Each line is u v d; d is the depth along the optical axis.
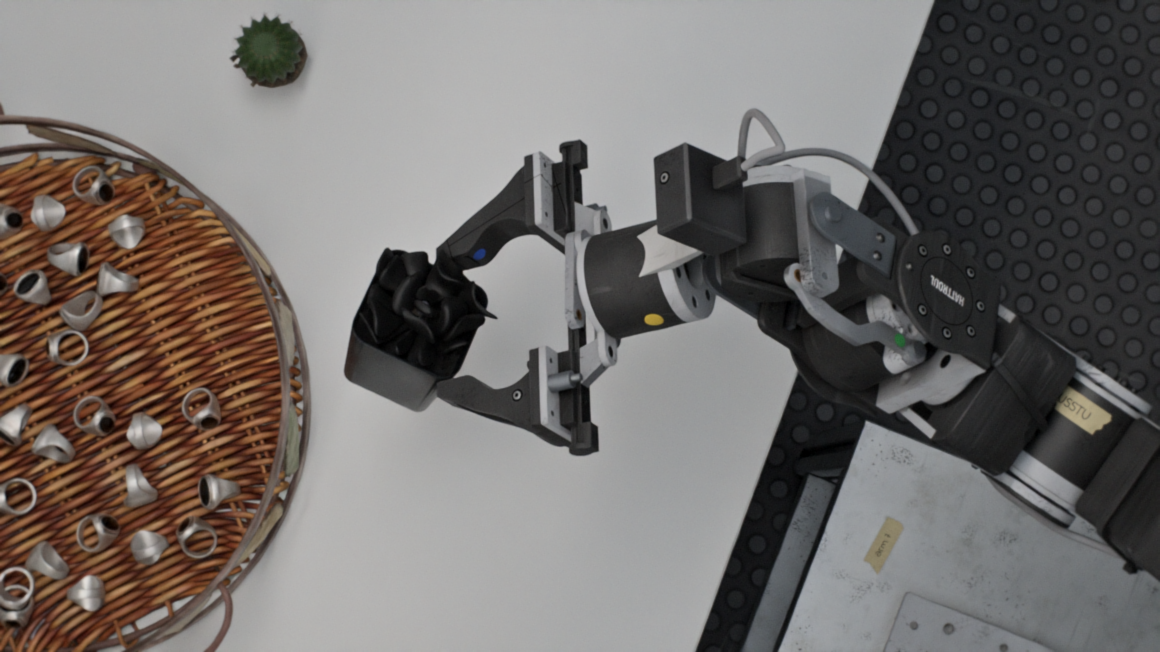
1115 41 2.319
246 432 1.509
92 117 1.532
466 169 1.528
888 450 1.818
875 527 1.814
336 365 1.519
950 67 2.318
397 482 1.513
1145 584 1.809
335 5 1.537
